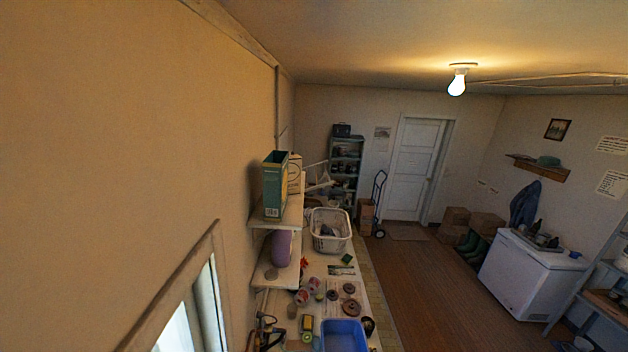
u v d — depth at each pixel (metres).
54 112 0.192
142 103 0.294
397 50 0.780
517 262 2.335
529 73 1.119
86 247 0.228
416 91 3.173
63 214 0.204
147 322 0.306
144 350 0.302
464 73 0.963
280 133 1.778
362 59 1.001
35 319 0.187
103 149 0.241
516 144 2.981
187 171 0.415
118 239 0.268
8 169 0.164
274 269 1.065
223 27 0.524
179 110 0.379
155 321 0.323
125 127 0.269
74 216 0.214
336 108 3.292
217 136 0.544
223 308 0.614
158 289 0.349
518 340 2.147
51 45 0.187
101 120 0.237
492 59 0.836
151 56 0.305
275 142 1.530
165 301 0.344
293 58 1.083
